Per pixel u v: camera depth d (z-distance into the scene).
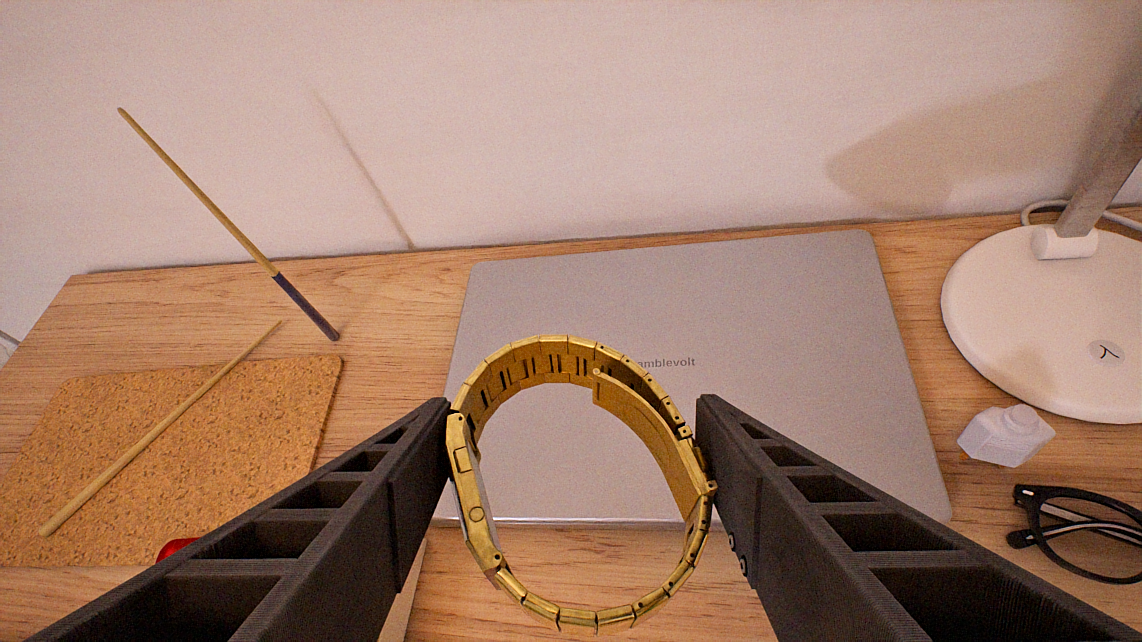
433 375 0.459
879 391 0.359
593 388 0.149
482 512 0.122
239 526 0.081
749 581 0.103
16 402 0.541
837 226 0.461
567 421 0.392
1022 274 0.385
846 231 0.434
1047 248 0.376
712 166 0.442
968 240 0.429
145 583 0.068
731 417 0.127
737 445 0.113
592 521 0.352
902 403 0.352
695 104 0.401
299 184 0.505
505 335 0.444
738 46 0.364
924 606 0.071
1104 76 0.355
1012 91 0.369
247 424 0.464
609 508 0.353
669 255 0.455
